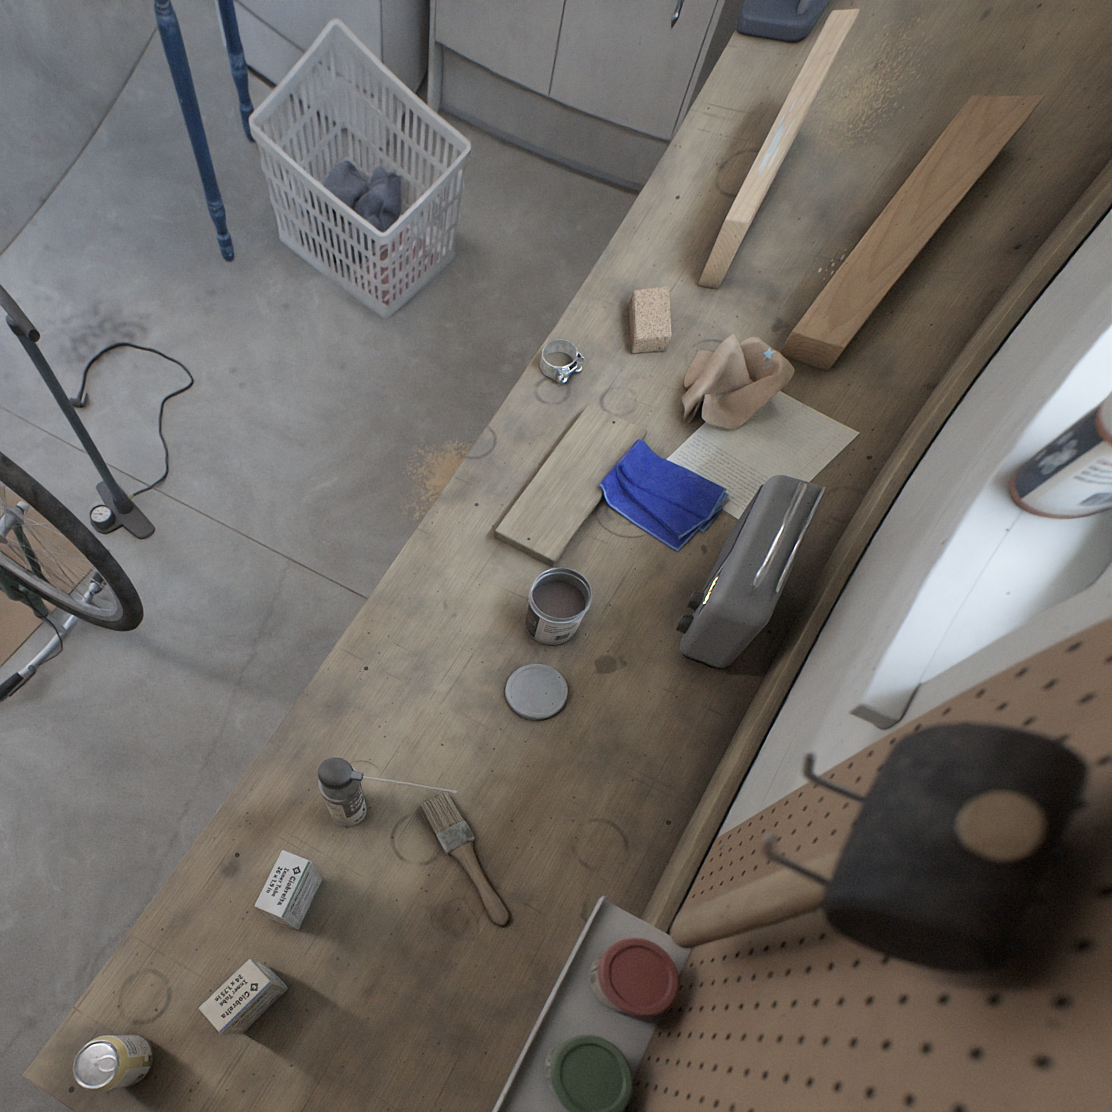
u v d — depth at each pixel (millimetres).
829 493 1232
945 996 343
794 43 1510
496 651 1160
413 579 1211
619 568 1203
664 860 1037
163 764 2091
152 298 2685
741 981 560
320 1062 963
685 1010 642
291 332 2622
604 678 1137
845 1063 382
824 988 439
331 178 2678
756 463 1258
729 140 1474
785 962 506
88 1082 861
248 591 2278
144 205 2810
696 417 1296
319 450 2451
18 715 2158
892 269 1311
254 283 2697
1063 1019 291
